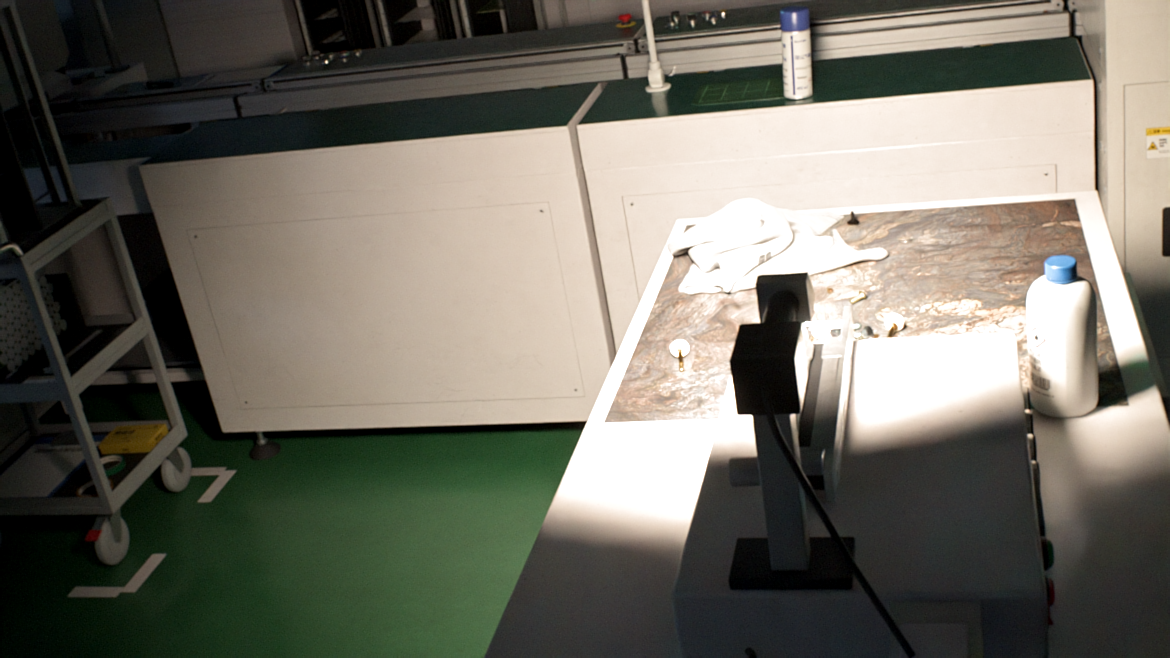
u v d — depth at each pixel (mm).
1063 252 1872
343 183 3358
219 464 3844
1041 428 1470
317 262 3474
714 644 1140
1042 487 1369
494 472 3561
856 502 1207
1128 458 1391
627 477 1515
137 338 3506
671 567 1346
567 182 3229
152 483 3803
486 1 5536
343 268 3465
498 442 3706
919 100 2966
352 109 3632
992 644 1081
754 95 3143
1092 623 1170
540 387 3495
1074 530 1295
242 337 3626
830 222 2091
